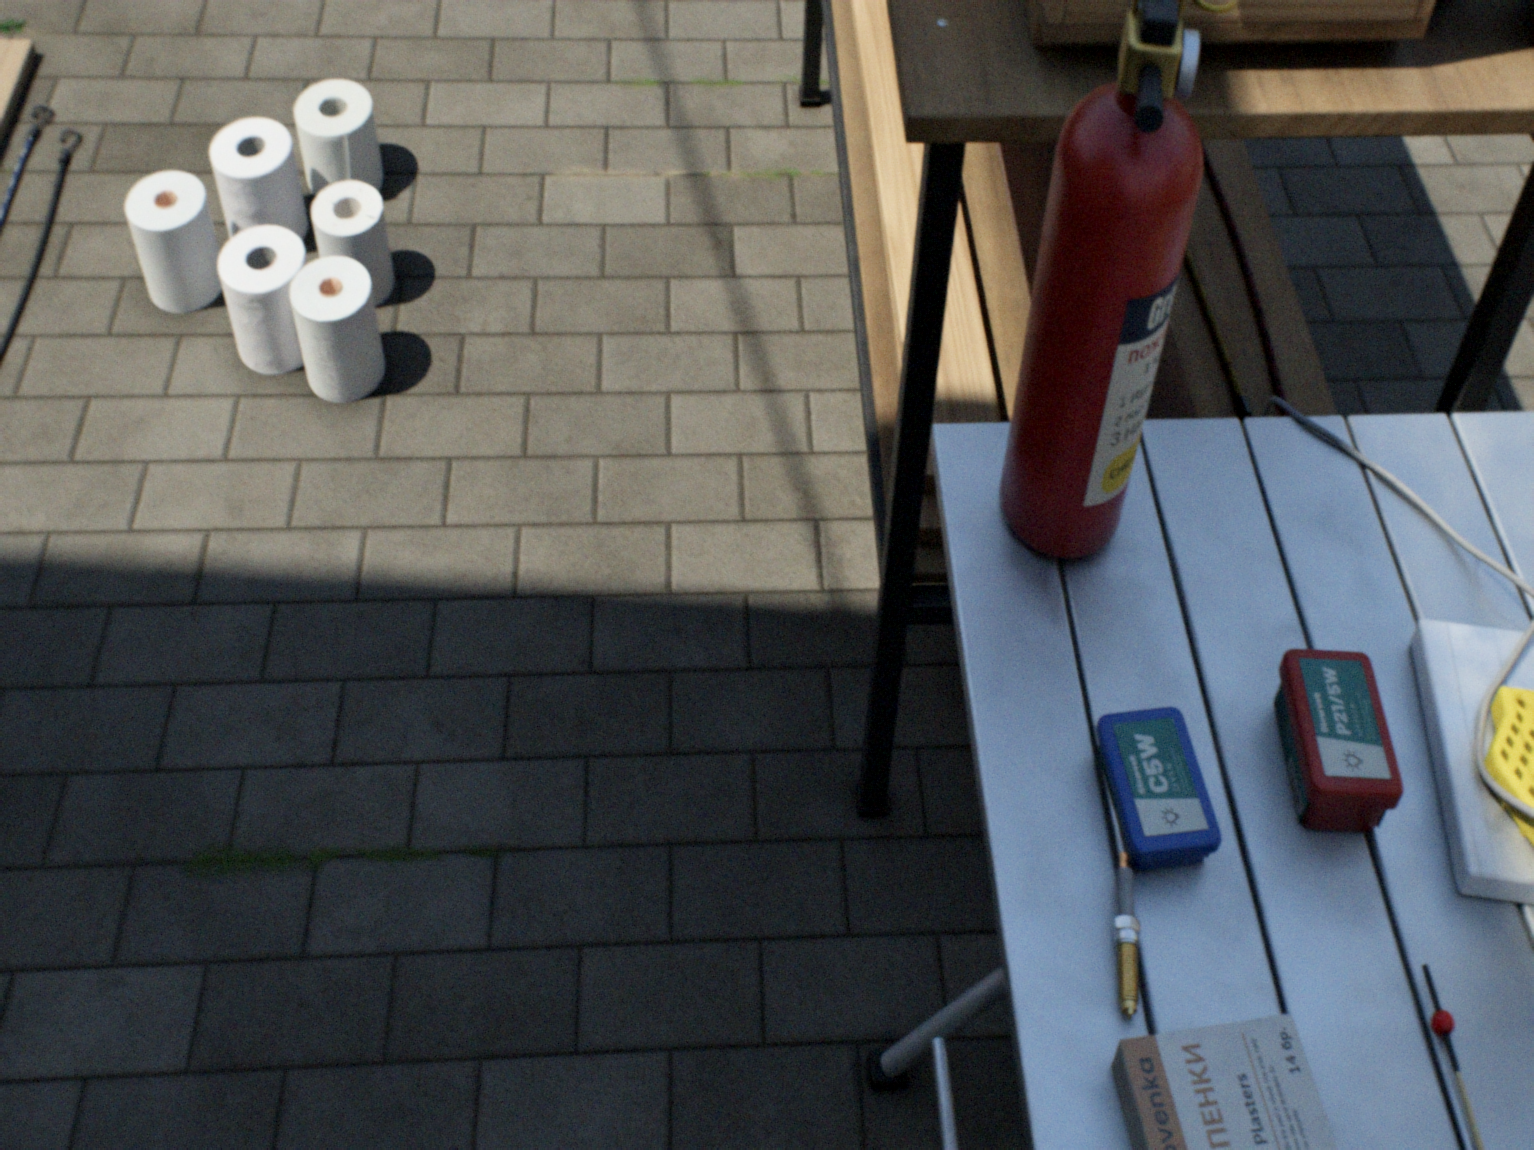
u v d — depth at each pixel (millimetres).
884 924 1627
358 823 1677
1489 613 950
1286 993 802
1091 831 852
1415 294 2232
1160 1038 760
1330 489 1005
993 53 1165
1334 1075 777
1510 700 866
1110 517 945
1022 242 1679
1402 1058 783
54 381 2042
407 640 1820
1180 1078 748
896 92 1872
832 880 1655
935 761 1747
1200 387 1658
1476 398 1358
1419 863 848
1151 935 817
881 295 1727
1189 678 914
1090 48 1172
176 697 1764
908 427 1342
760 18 2581
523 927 1612
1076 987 798
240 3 2548
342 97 2247
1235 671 919
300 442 1996
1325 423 1040
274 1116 1492
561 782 1715
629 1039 1546
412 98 2421
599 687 1790
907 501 1399
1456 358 1363
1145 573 960
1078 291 836
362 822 1678
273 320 2010
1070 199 814
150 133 2345
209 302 2137
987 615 936
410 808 1690
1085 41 1135
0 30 2479
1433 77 1162
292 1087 1509
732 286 2198
